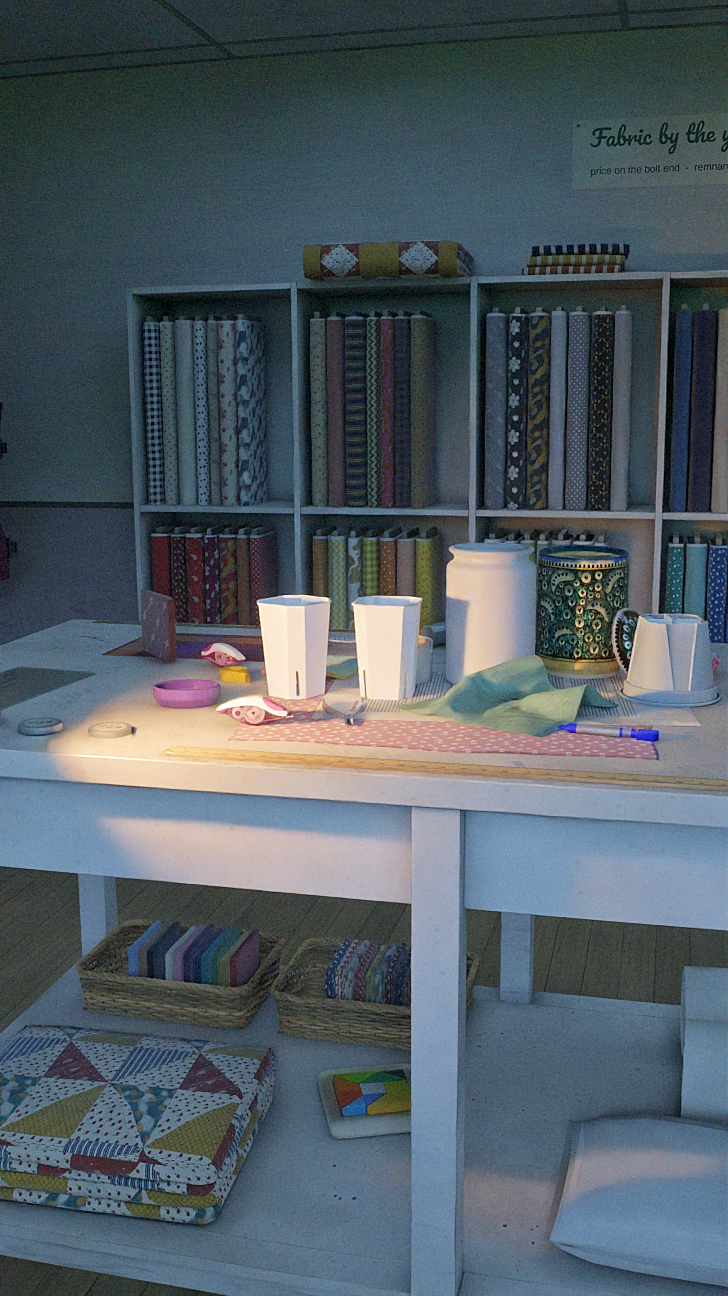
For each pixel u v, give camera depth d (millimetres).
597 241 3752
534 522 3932
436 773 1495
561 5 3398
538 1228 1758
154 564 3987
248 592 3944
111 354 4188
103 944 2510
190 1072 1988
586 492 3677
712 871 1456
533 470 3653
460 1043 1558
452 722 1733
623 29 3605
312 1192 1845
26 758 1605
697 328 3480
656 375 3762
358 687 1951
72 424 4268
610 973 2957
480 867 1523
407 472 3757
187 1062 2019
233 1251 1714
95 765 1583
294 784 1522
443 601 4049
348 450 3769
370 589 3839
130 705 1846
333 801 1554
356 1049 2263
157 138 4015
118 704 1852
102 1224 1771
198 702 1822
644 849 1470
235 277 4038
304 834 1571
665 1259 1622
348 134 3869
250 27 3586
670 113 3636
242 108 3932
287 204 3954
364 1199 1828
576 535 3908
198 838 1608
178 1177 1750
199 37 3677
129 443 4231
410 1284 1646
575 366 3562
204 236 4038
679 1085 2130
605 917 1497
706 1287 1631
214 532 3963
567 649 1984
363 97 3837
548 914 1514
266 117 3919
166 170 4027
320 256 3568
